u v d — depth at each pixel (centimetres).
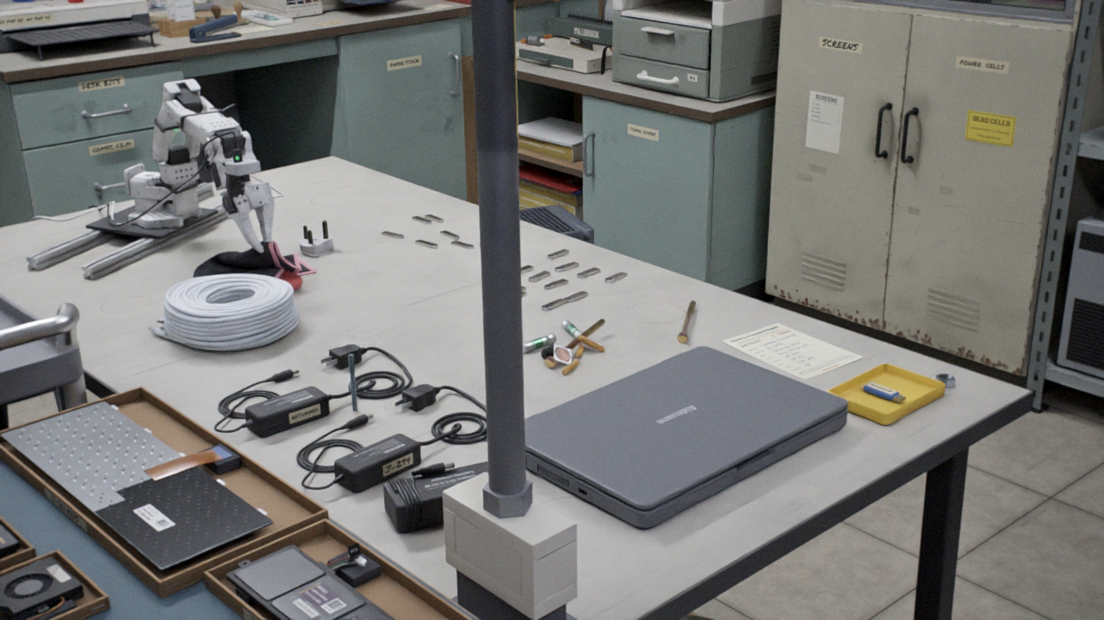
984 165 309.8
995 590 250.1
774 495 135.2
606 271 197.4
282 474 141.0
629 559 124.5
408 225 219.5
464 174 429.1
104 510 121.6
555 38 422.0
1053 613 243.6
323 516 121.0
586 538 128.0
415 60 403.6
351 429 150.4
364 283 194.3
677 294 188.1
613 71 379.0
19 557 116.7
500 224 99.9
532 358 168.0
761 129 362.0
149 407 144.8
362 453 139.3
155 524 119.0
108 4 356.8
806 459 142.2
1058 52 290.2
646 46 364.8
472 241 211.3
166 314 173.4
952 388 158.2
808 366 164.4
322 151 407.4
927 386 157.6
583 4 447.6
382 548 127.1
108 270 199.7
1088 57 286.4
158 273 199.6
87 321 182.2
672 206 365.5
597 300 186.5
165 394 160.1
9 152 337.0
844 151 337.9
